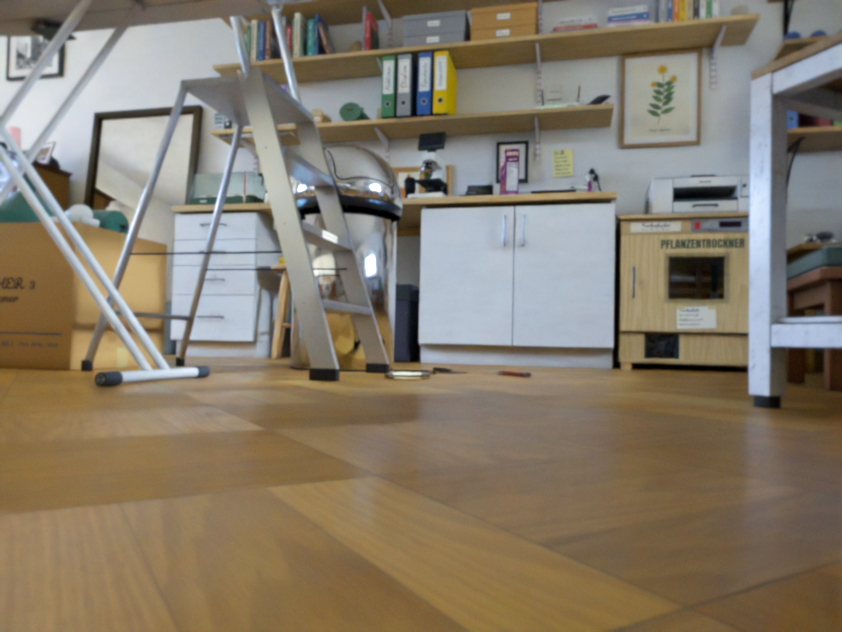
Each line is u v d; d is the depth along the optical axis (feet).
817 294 5.460
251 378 4.921
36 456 1.614
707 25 9.621
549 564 0.904
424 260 9.446
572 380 5.675
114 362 6.018
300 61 11.167
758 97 3.505
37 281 5.585
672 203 8.919
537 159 10.931
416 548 0.960
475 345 9.275
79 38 13.387
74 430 2.063
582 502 1.265
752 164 3.525
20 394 3.233
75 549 0.924
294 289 4.945
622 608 0.759
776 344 3.358
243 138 11.737
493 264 9.194
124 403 2.912
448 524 1.090
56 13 4.988
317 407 2.923
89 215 5.782
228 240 10.251
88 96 13.277
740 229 8.466
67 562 0.871
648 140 10.474
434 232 9.425
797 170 9.983
